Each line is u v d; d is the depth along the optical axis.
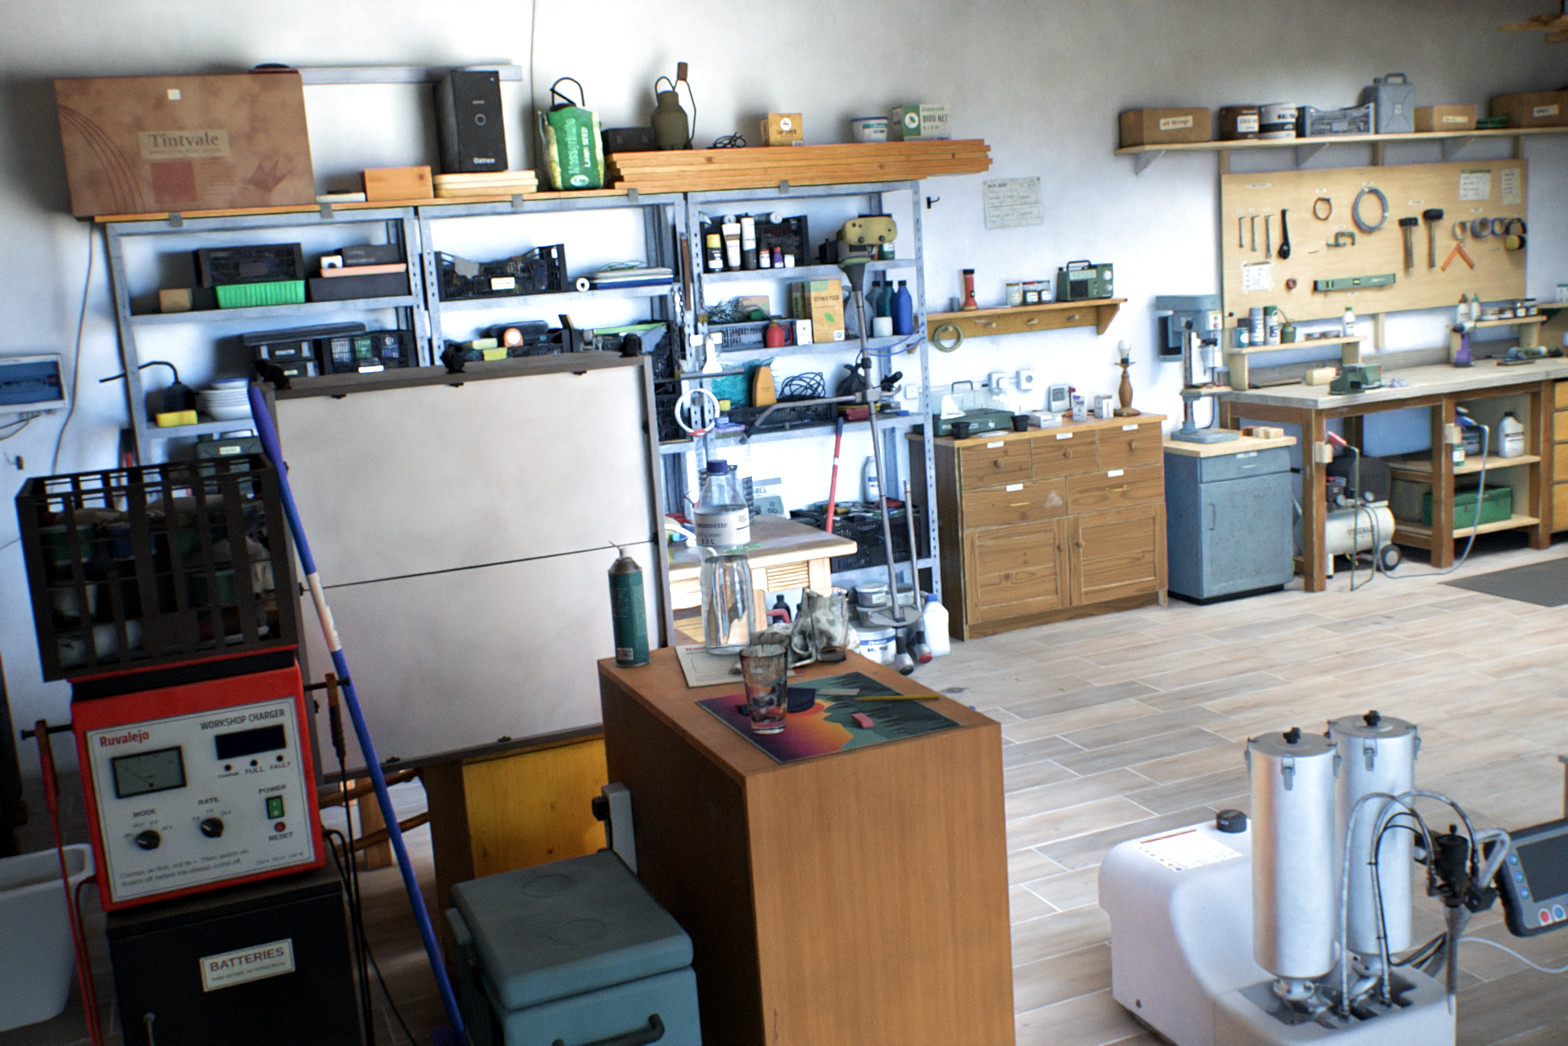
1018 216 6.817
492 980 2.236
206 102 5.087
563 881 2.530
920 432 6.651
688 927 2.613
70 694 5.540
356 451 2.969
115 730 2.520
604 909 2.409
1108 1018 3.310
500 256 5.941
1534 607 6.422
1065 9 6.776
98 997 3.748
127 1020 2.552
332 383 2.989
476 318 5.936
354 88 5.646
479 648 3.116
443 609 3.073
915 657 6.331
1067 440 6.548
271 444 2.795
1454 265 7.813
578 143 5.627
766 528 5.259
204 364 5.570
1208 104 7.142
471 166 5.450
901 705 2.522
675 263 6.224
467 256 5.891
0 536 5.381
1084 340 7.046
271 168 5.194
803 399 6.242
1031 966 3.572
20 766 5.506
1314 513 6.867
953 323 6.740
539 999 2.208
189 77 5.056
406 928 4.025
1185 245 7.197
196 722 2.568
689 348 5.876
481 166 5.464
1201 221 7.214
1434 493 7.204
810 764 2.273
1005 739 5.209
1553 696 5.249
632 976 2.262
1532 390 7.313
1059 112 6.834
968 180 6.700
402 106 5.722
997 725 2.395
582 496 3.160
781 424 6.226
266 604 2.684
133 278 5.439
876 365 6.644
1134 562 6.780
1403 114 7.370
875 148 6.068
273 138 5.184
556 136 5.614
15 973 3.590
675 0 6.078
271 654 2.612
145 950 2.549
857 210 6.510
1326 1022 2.892
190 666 2.563
